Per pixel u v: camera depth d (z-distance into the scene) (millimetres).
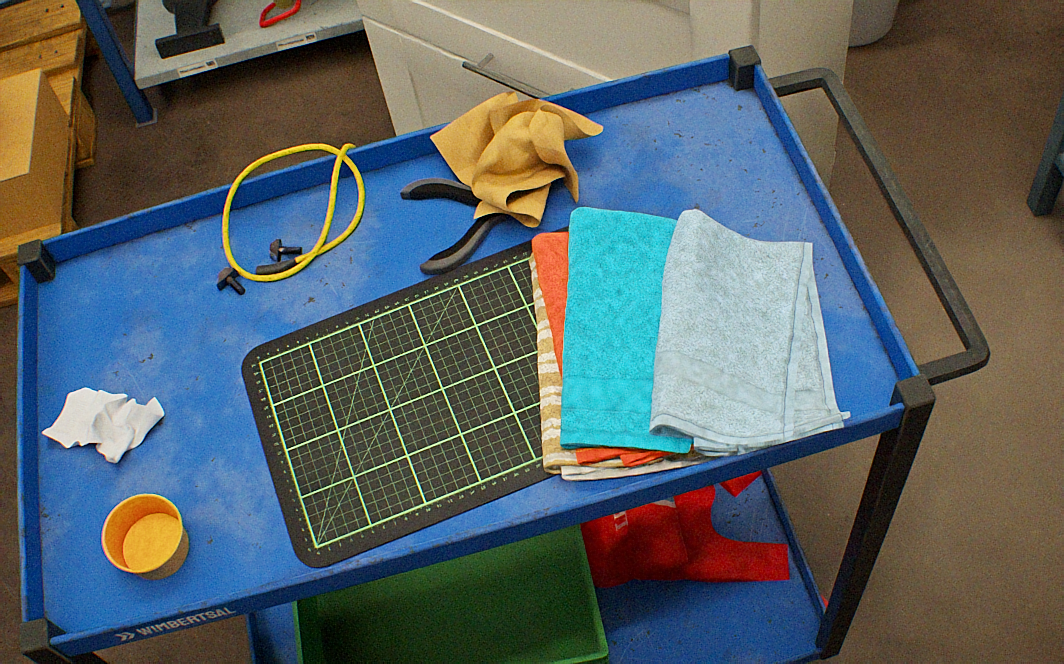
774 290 1042
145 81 2287
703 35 1494
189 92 2424
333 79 2411
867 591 1731
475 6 1749
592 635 1580
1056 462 1828
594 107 1190
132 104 2324
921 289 2031
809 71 1194
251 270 1108
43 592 927
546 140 1082
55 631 885
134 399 1011
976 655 1660
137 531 949
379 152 1151
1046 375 1919
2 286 2130
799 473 1849
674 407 925
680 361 949
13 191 1951
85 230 1108
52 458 1001
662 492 939
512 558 1650
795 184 1129
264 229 1136
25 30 2384
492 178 1117
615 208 1124
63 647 874
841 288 1058
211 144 2330
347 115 2347
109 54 2199
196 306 1088
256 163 1131
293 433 1002
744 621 1583
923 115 2262
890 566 1750
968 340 1005
